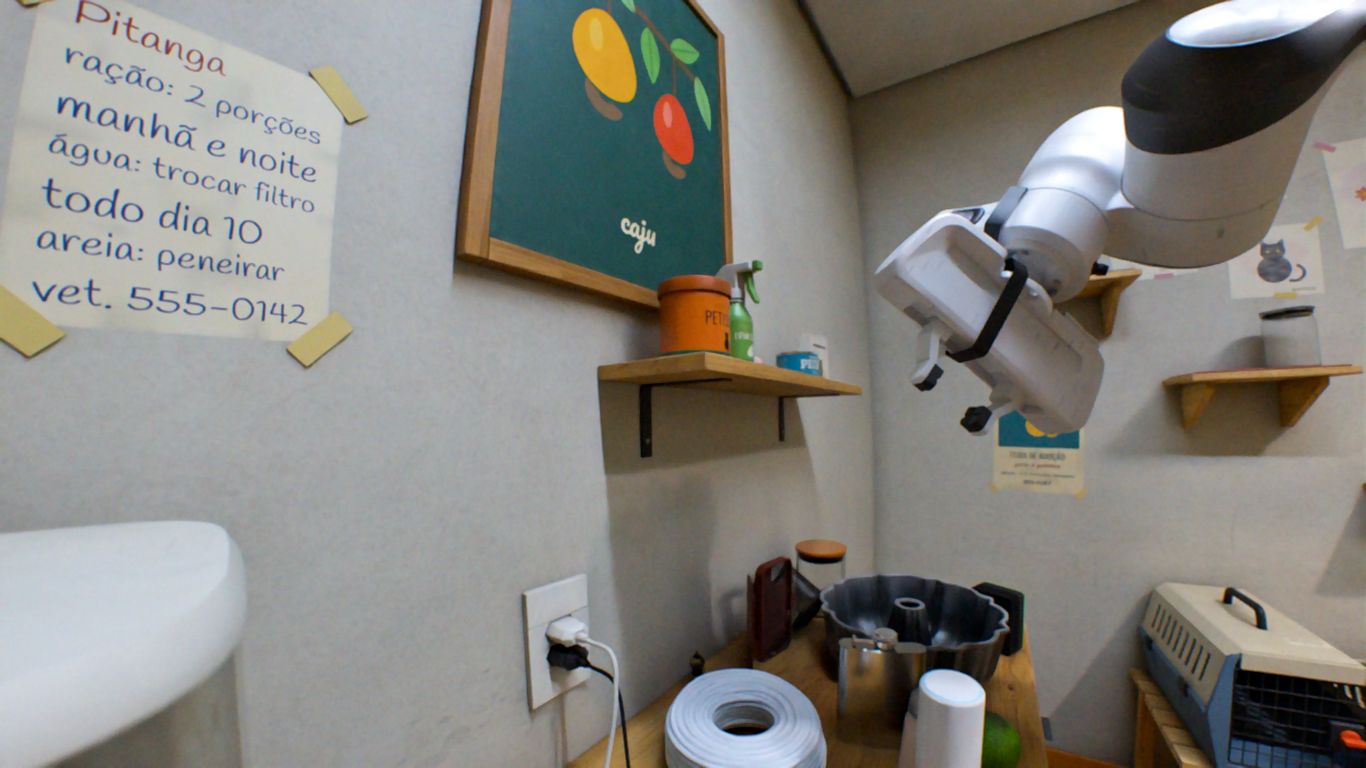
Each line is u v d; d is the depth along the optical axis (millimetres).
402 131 315
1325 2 159
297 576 251
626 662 495
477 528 360
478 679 347
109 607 76
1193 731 756
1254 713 783
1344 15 154
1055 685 1160
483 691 349
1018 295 283
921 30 1240
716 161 700
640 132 542
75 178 172
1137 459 1083
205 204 217
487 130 357
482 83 352
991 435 1323
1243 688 867
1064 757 1116
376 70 296
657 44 580
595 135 476
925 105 1456
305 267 262
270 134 243
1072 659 1141
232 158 227
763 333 834
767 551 810
